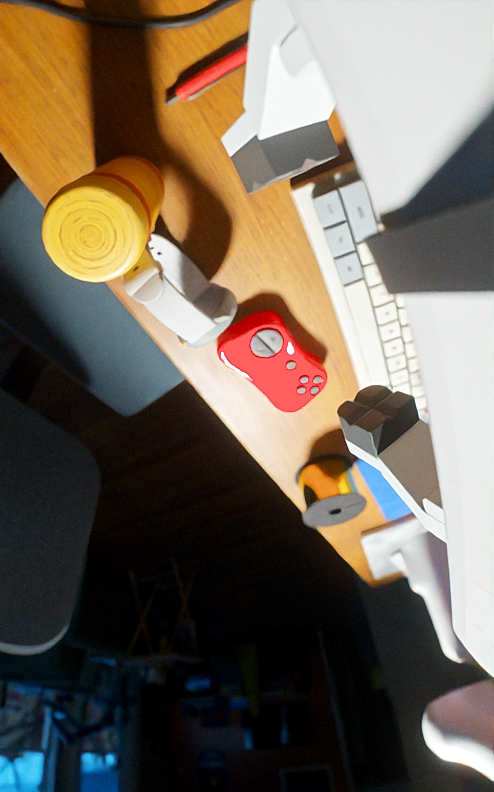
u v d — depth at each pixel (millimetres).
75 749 3495
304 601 3330
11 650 360
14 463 474
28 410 539
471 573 59
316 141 64
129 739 3809
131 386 681
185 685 4626
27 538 439
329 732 3534
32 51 151
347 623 4470
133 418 1388
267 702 4135
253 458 1621
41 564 437
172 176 215
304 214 227
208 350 311
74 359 626
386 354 300
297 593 3101
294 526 2120
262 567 2535
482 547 52
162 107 186
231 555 2328
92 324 584
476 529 51
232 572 2551
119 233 136
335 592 3244
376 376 317
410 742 1602
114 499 1757
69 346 607
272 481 1761
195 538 2108
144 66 168
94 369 646
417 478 86
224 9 149
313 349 321
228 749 3850
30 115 176
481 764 316
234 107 190
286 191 229
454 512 55
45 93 169
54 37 149
